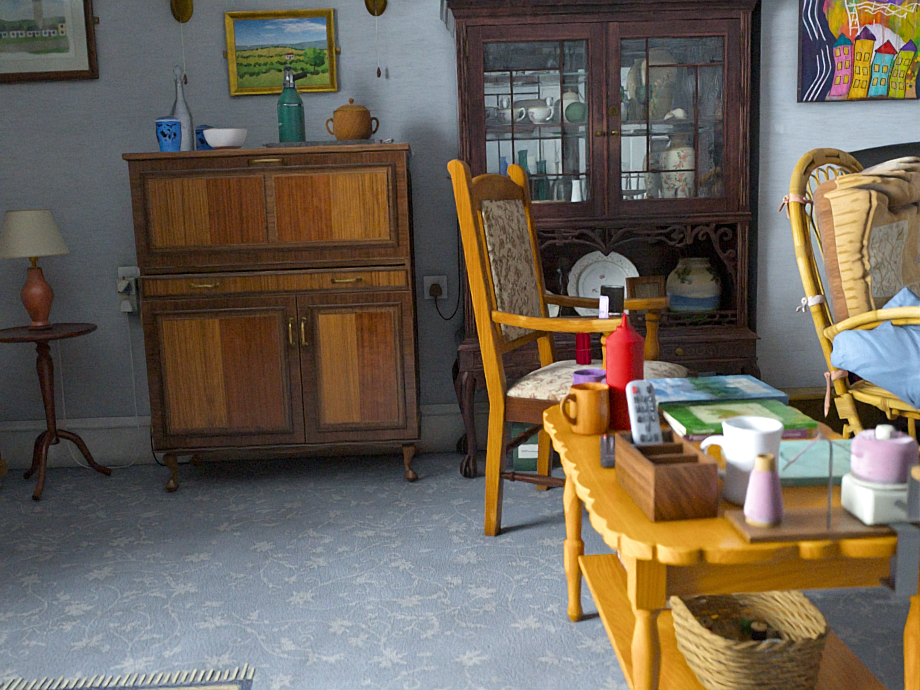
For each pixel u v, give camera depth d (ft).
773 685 4.485
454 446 11.450
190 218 9.515
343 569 7.799
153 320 9.676
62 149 10.798
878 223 8.027
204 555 8.229
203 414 9.858
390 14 10.656
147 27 10.601
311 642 6.491
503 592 7.220
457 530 8.645
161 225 9.519
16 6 10.507
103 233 10.972
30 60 10.609
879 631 6.331
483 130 9.713
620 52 9.626
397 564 7.868
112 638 6.651
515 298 8.530
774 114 10.000
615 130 9.683
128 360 11.231
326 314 9.722
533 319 7.855
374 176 9.499
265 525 8.970
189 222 9.522
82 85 10.686
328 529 8.796
